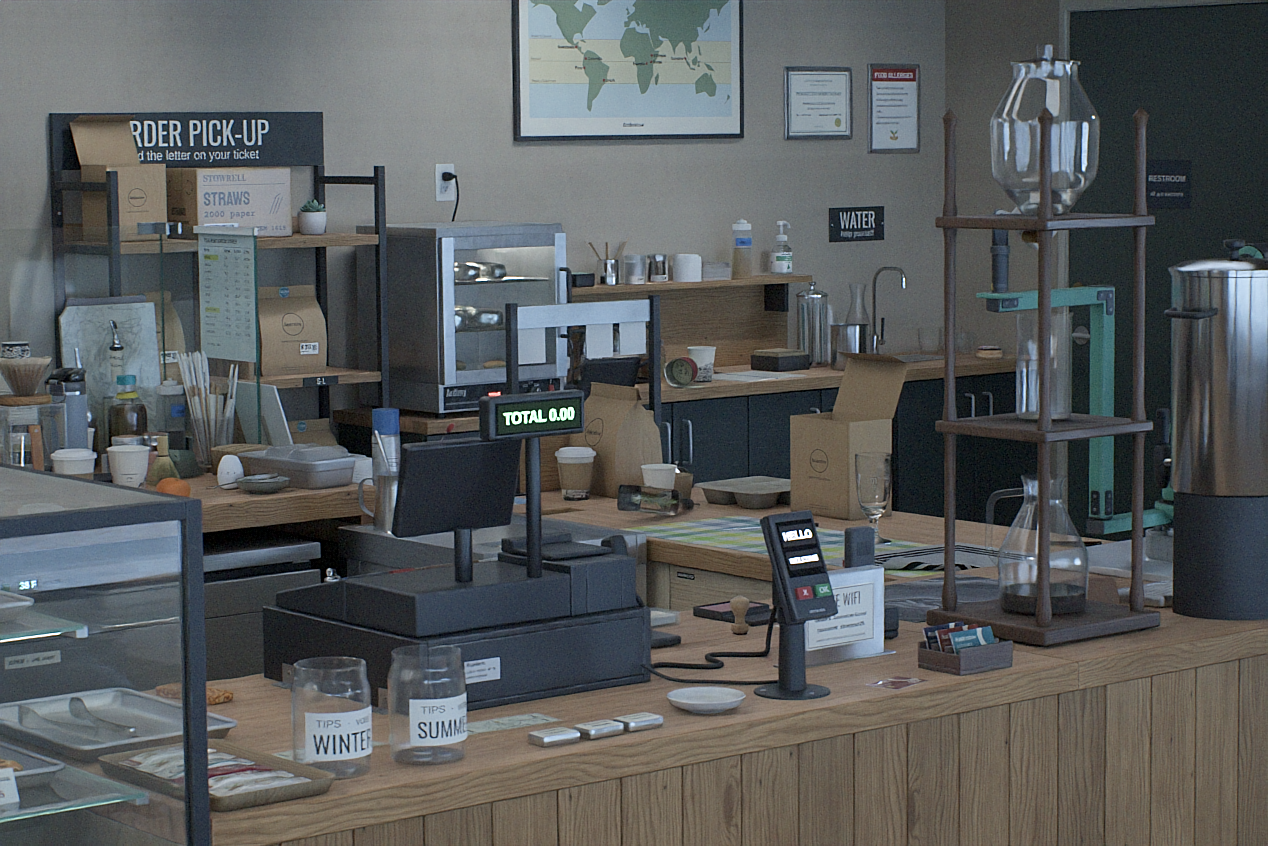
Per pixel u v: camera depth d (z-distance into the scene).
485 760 3.702
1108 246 9.777
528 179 9.175
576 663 4.128
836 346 9.475
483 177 9.063
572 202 9.293
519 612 4.082
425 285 8.426
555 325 6.812
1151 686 4.484
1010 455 9.899
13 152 8.040
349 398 8.806
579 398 4.121
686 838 3.898
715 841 3.931
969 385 9.748
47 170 8.110
